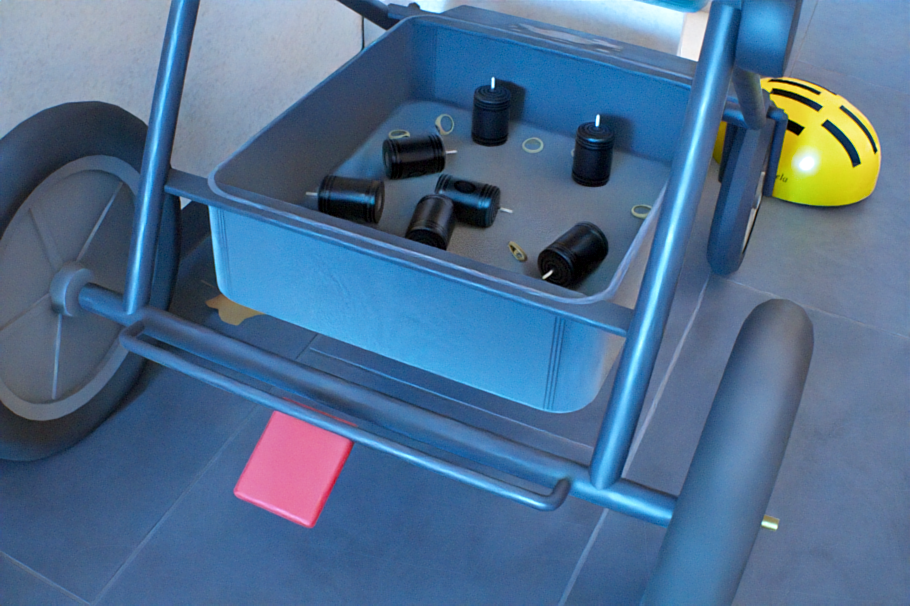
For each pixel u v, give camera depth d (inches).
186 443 34.13
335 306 29.09
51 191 28.91
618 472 25.44
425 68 40.00
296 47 45.63
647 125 37.53
